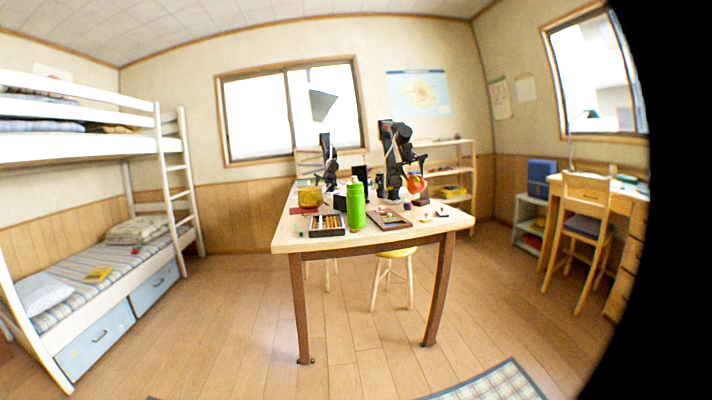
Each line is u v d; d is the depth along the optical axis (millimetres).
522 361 445
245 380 874
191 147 2472
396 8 1901
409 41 2028
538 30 914
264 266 2171
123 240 1824
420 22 1974
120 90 2530
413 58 2048
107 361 886
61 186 1652
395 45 2059
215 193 2488
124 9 1434
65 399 498
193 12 1785
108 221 2234
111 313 1101
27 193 1263
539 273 921
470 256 1547
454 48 1948
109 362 883
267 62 2264
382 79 2128
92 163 2043
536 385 261
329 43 2157
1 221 968
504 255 1349
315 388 788
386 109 2159
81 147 1098
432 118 2095
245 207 2460
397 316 1168
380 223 839
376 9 1962
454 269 1456
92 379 714
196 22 1970
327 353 1006
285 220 1119
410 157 865
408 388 652
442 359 735
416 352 846
